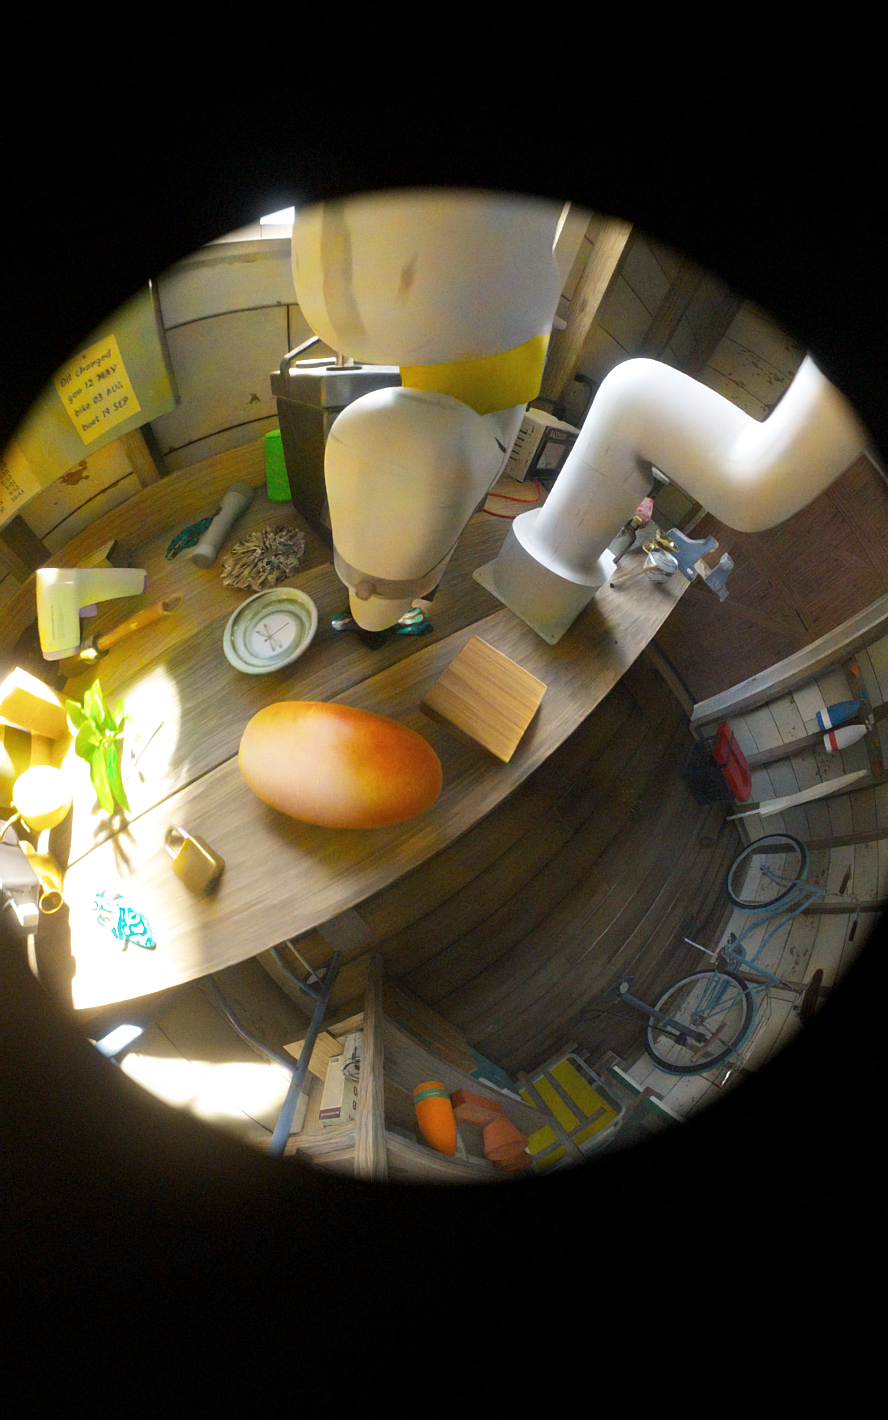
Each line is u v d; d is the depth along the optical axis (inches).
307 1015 19.26
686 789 49.33
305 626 9.02
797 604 25.69
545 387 18.09
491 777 8.55
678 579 19.05
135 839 4.81
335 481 3.51
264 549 10.07
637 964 29.89
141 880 4.28
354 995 23.75
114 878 3.79
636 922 34.41
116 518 6.99
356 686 8.95
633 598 14.85
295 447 7.85
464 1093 9.43
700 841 43.52
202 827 5.90
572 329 10.77
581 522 7.60
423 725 8.85
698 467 3.55
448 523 4.14
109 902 3.15
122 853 4.36
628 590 15.10
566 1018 24.31
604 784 46.11
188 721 7.09
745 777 39.83
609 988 27.28
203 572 9.64
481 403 3.35
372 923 30.15
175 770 6.32
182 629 8.33
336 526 4.55
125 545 8.60
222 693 7.80
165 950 3.45
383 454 2.90
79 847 3.49
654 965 29.52
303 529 11.76
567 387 16.94
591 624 12.59
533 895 35.65
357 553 4.85
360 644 9.62
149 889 4.27
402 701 9.04
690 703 61.33
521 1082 14.93
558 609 10.54
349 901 6.15
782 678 31.43
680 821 45.48
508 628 11.23
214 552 9.50
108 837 4.37
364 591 5.54
